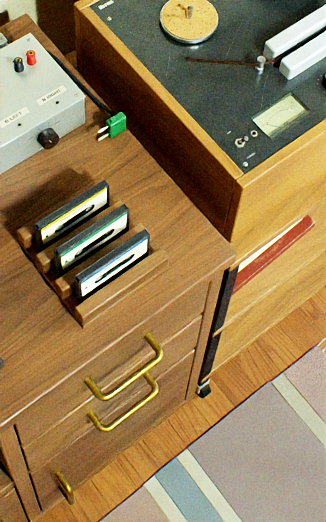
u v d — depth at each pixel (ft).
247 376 5.700
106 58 4.169
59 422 3.801
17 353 3.395
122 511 5.214
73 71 4.137
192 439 5.471
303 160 3.909
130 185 3.817
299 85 3.962
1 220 3.701
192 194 4.141
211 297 3.966
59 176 3.827
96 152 3.901
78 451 4.351
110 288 3.437
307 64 3.974
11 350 3.401
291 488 5.322
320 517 5.239
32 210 3.732
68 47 5.141
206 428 5.510
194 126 3.812
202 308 3.996
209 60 3.939
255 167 3.712
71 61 4.658
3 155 3.726
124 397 4.200
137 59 3.998
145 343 3.799
